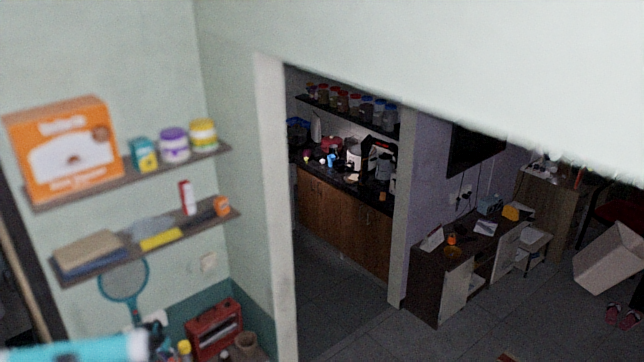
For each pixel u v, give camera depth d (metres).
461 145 3.254
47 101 1.630
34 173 1.528
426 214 3.556
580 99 0.827
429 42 1.032
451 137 3.168
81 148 1.599
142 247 1.882
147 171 1.754
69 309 1.976
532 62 0.871
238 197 2.079
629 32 0.737
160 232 1.968
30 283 1.915
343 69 1.276
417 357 3.433
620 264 3.717
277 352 2.325
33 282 1.826
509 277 4.160
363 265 4.134
